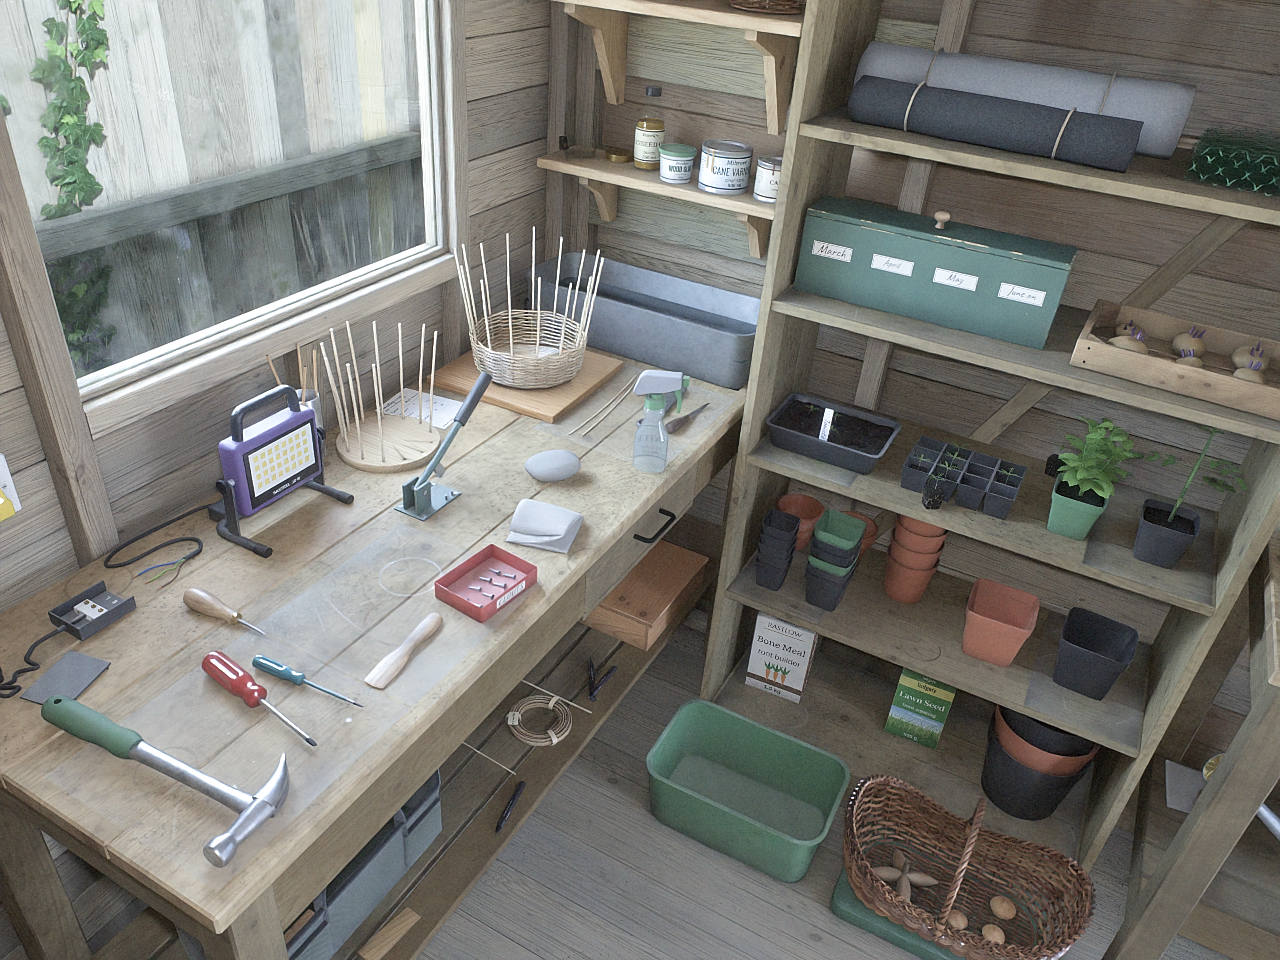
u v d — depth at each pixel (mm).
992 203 1796
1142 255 1713
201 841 984
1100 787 1994
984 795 2074
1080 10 1593
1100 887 2016
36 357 1182
